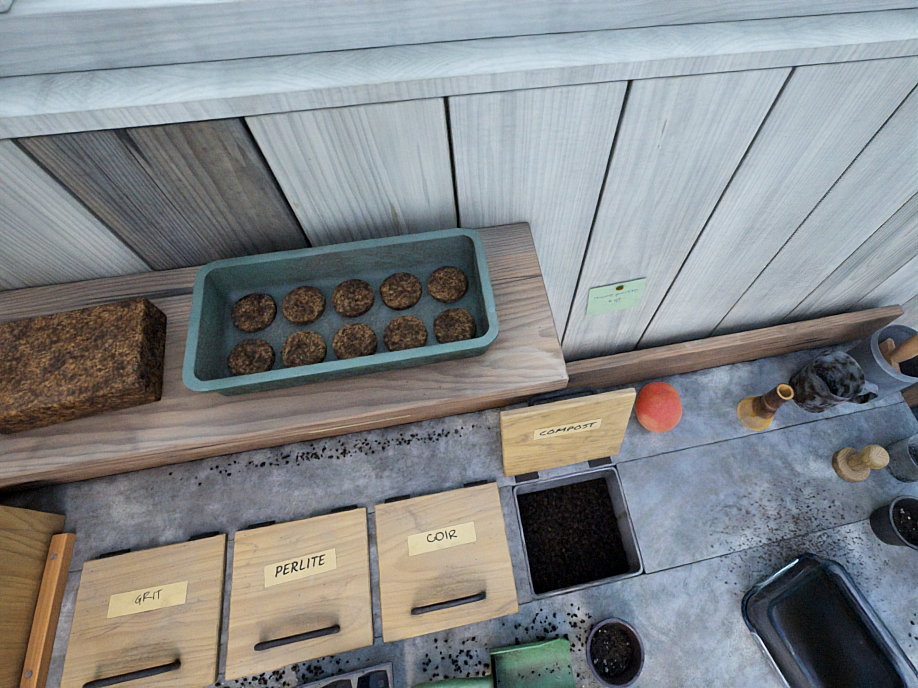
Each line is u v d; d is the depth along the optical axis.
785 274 0.734
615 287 0.657
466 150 0.407
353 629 0.688
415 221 0.469
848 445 0.863
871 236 0.687
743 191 0.532
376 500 0.784
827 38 0.388
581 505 0.873
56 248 0.408
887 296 0.907
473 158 0.416
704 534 0.782
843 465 0.826
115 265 0.439
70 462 0.368
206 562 0.719
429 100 0.359
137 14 0.305
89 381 0.365
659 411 0.804
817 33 0.391
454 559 0.737
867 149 0.511
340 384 0.408
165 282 0.446
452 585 0.720
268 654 0.669
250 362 0.403
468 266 0.463
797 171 0.520
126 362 0.373
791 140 0.475
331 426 0.404
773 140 0.470
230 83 0.329
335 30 0.337
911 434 0.878
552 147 0.423
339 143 0.375
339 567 0.724
